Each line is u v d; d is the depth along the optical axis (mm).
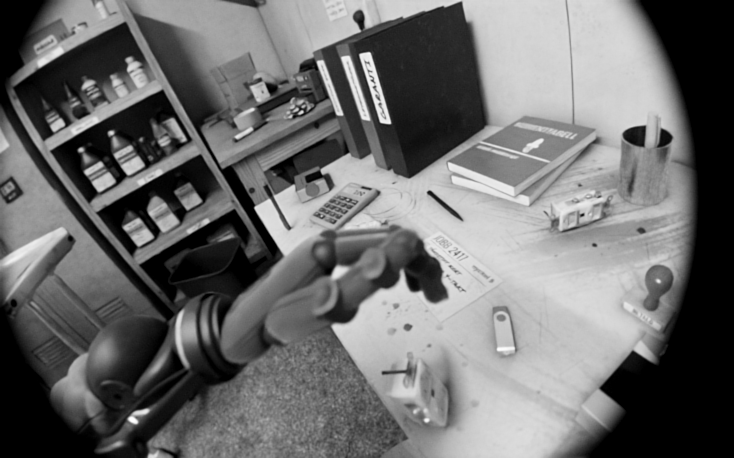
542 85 633
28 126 1196
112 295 1539
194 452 1073
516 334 345
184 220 1761
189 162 1947
